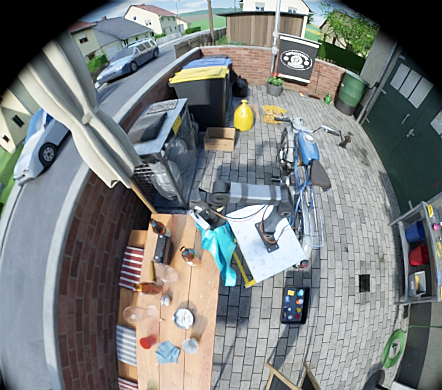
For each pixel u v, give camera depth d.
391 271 1.562
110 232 1.194
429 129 0.739
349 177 2.005
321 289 1.593
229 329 1.530
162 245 0.817
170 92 1.643
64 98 0.255
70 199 0.754
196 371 0.765
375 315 1.422
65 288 0.696
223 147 2.104
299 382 1.285
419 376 0.632
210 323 0.852
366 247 1.689
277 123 2.313
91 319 0.906
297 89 2.802
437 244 0.833
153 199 1.922
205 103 1.756
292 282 1.635
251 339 1.489
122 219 1.349
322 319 1.494
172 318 0.832
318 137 2.257
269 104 2.567
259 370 1.377
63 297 0.669
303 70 2.085
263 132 2.270
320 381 1.256
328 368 1.300
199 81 1.401
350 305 1.505
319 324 1.481
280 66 2.147
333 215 1.829
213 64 1.533
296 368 1.349
